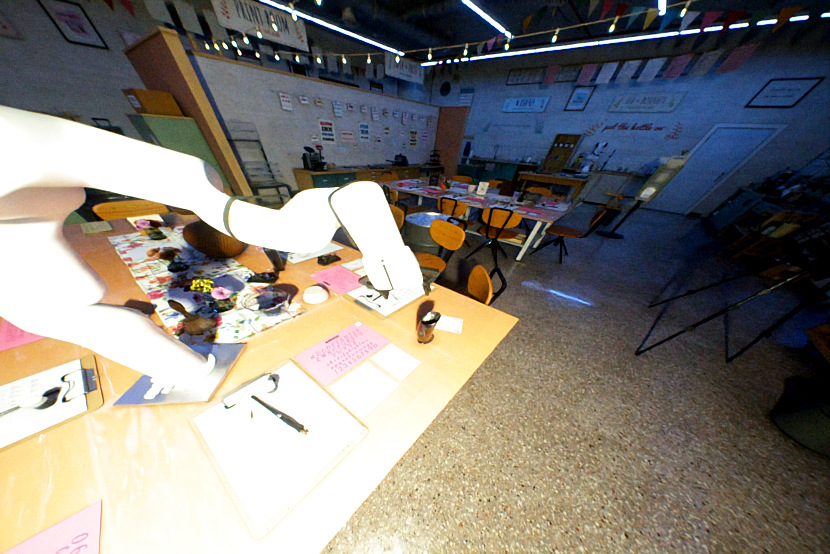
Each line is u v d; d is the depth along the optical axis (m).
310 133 3.757
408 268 0.404
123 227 1.385
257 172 3.560
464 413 1.195
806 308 2.253
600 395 1.326
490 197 2.743
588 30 4.226
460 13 4.102
